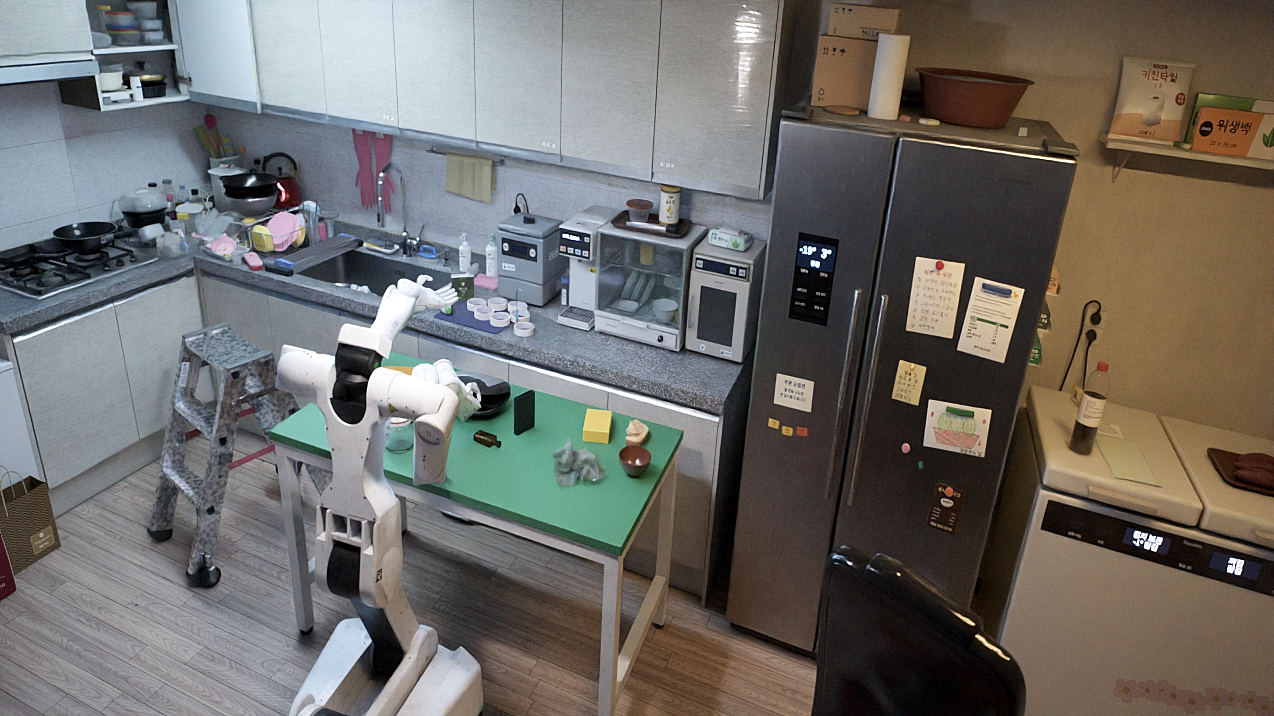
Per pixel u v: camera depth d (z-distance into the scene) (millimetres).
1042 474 2551
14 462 3243
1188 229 2790
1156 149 2591
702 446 3082
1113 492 2442
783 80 3054
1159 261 2854
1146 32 2668
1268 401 2850
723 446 3115
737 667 3045
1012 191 2284
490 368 3388
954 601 1678
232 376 3151
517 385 3358
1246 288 2774
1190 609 2467
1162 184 2780
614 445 2805
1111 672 2628
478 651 3023
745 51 2907
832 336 2630
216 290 3938
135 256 3747
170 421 3339
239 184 4111
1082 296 2989
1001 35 2839
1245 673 2459
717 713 2847
